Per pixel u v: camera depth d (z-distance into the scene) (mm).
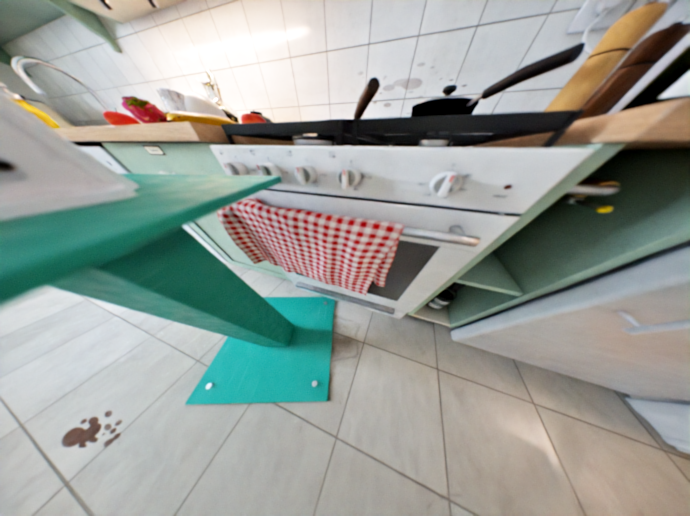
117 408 463
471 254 290
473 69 435
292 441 416
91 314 722
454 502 347
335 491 356
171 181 195
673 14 293
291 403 479
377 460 393
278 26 489
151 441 412
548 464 393
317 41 486
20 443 405
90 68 793
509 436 431
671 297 218
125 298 191
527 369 568
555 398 501
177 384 513
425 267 358
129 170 500
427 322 719
